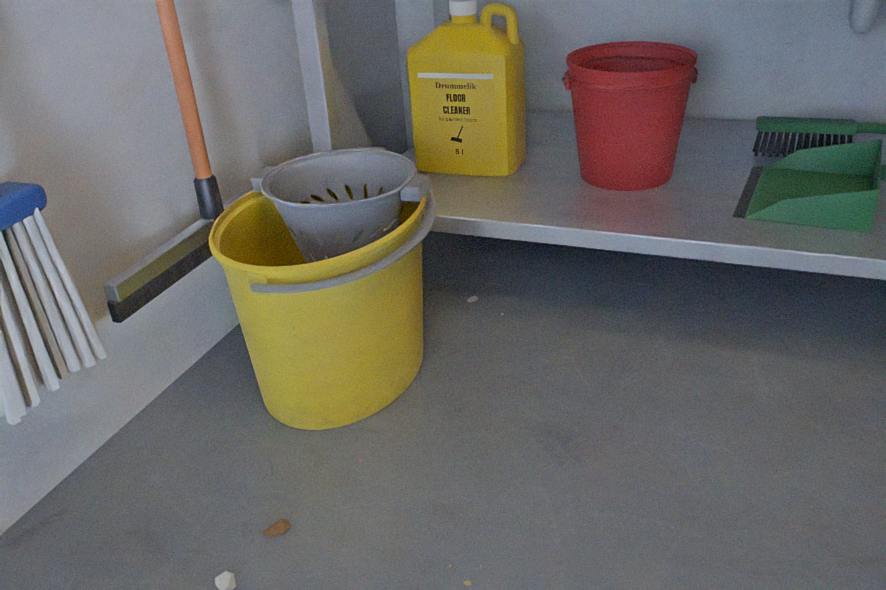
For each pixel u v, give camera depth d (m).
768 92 1.625
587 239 1.245
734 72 1.630
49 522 1.022
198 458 1.111
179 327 1.273
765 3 1.552
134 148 1.135
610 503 0.991
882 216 1.217
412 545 0.952
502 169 1.440
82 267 1.075
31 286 0.900
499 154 1.427
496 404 1.175
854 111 1.585
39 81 0.977
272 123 1.436
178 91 1.107
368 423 1.155
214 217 1.190
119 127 1.104
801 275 1.444
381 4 1.758
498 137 1.412
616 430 1.109
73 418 1.094
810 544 0.917
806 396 1.147
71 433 1.094
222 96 1.299
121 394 1.173
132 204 1.145
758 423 1.103
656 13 1.630
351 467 1.076
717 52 1.623
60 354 0.943
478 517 0.984
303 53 1.267
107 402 1.149
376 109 1.799
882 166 1.223
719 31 1.604
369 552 0.947
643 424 1.116
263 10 1.370
